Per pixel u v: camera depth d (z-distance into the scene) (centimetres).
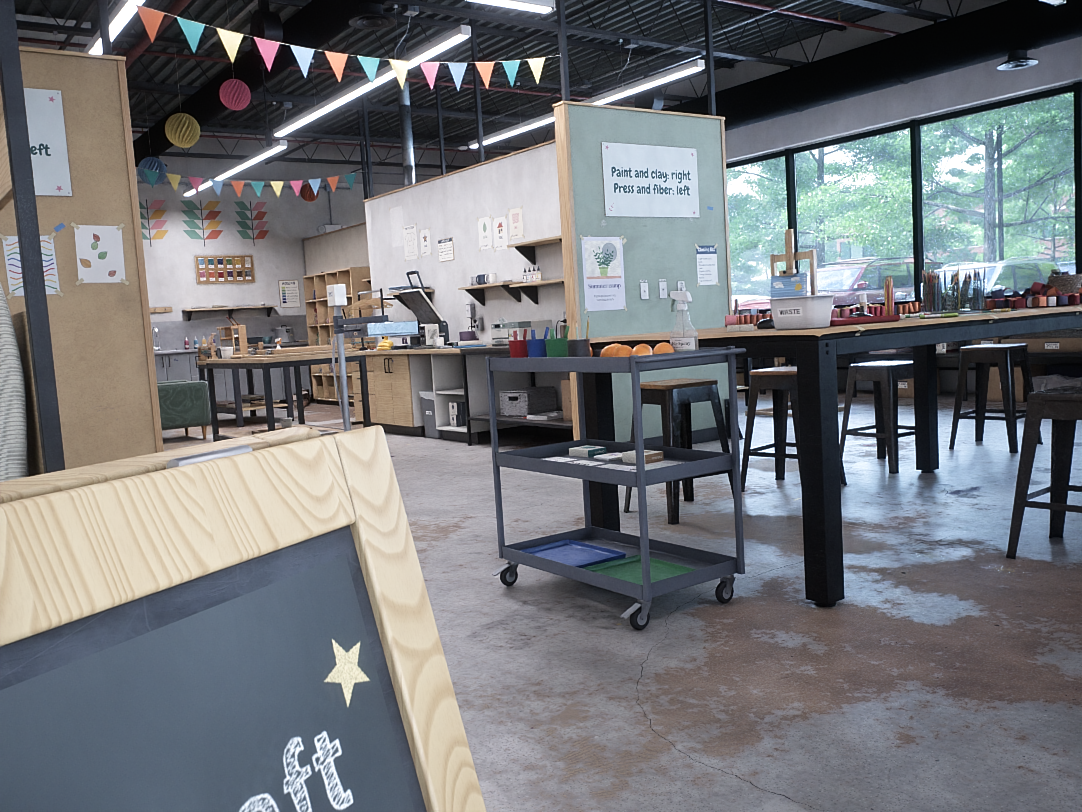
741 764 209.5
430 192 939.0
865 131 1039.6
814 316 317.6
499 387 812.9
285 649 46.6
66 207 467.5
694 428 719.6
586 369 310.6
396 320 1025.0
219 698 42.5
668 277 698.4
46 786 35.0
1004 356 593.0
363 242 1277.9
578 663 277.1
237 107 665.5
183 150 1277.2
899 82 895.0
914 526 417.0
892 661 263.4
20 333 176.1
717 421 465.4
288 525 47.8
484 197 862.7
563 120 639.1
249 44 988.7
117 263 481.8
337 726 48.4
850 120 1041.5
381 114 1329.5
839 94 942.8
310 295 1380.0
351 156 1490.8
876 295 1908.6
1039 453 582.2
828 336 305.7
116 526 39.3
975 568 347.4
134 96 1152.4
